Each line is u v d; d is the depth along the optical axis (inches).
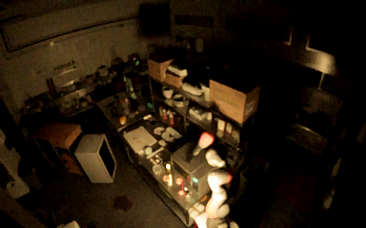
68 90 178.14
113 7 196.12
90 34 191.30
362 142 107.63
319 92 130.13
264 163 99.97
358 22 62.16
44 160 138.46
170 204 98.62
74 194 111.73
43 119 185.62
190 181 78.77
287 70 150.32
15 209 20.96
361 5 57.68
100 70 201.95
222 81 73.06
